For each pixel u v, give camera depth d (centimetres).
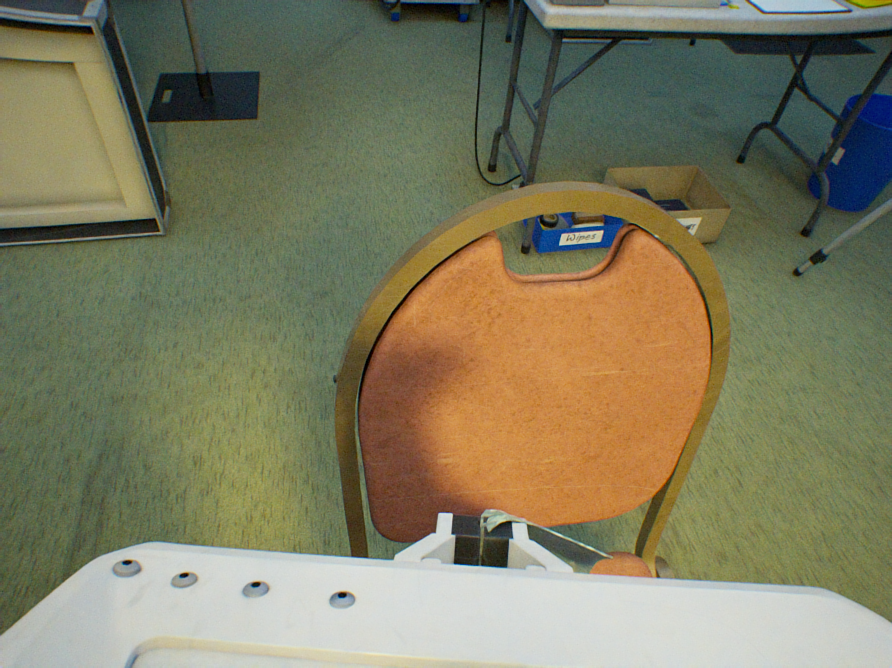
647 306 55.5
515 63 183.5
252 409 142.4
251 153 214.9
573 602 14.6
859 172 210.6
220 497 127.0
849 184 214.9
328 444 137.7
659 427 65.1
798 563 127.5
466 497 66.3
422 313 51.7
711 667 12.6
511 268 184.7
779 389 160.4
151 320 158.4
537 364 57.2
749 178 232.2
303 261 178.8
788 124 267.0
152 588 14.1
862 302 187.8
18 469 127.3
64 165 169.3
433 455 61.7
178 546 16.1
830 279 194.2
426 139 231.4
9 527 119.0
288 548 121.0
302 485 130.4
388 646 12.8
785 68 310.7
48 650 11.5
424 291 50.8
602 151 236.3
